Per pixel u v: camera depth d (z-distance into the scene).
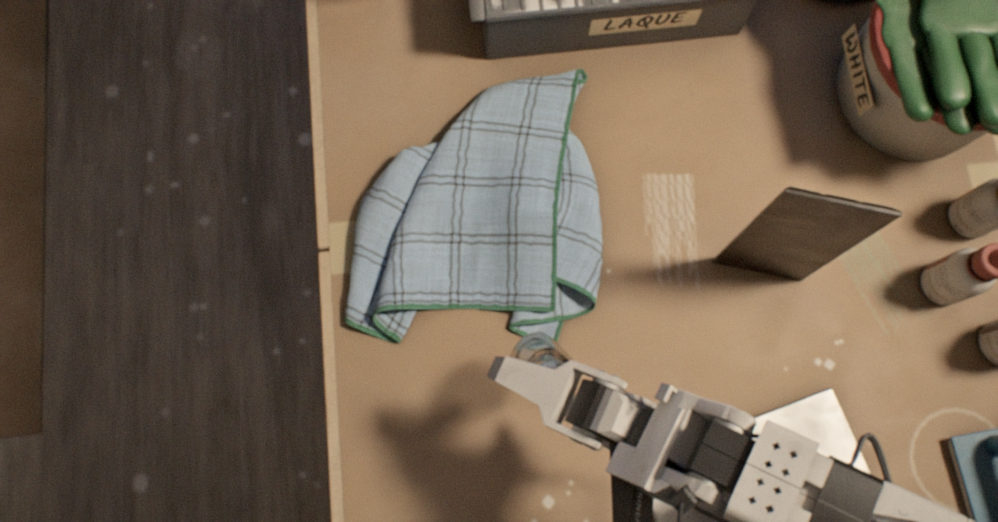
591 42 0.736
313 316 1.496
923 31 0.629
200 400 1.457
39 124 1.573
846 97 0.722
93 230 1.528
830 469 0.440
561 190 0.694
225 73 1.608
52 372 1.465
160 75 1.605
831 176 0.724
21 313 1.486
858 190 0.721
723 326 0.691
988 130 0.621
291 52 1.620
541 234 0.679
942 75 0.612
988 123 0.607
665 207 0.715
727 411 0.463
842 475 0.438
